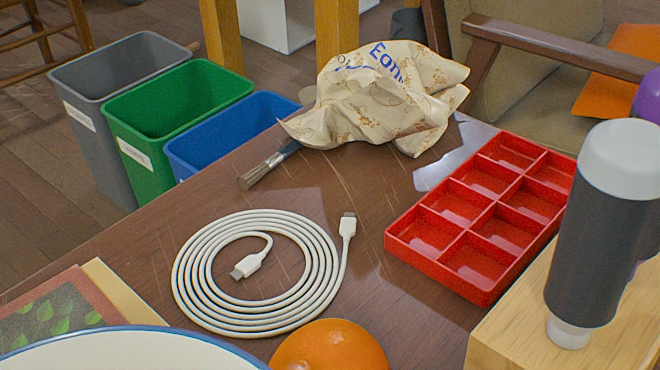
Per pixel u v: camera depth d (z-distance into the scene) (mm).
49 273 445
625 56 1025
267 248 452
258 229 470
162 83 1469
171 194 506
